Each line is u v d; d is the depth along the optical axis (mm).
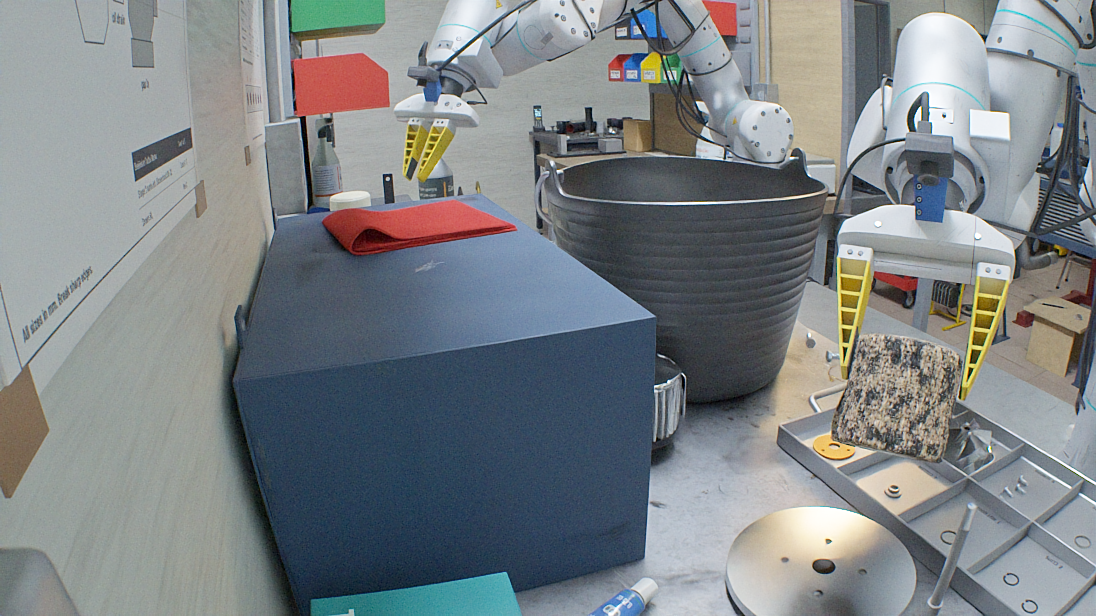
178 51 310
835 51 1695
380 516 399
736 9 2065
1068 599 326
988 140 412
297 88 1216
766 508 528
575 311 434
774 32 1943
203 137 387
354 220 636
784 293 673
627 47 5063
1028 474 499
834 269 1859
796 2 1806
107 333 185
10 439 106
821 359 797
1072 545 393
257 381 350
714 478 578
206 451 298
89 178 176
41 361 130
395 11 4434
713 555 478
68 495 133
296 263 573
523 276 509
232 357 417
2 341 110
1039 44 480
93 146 180
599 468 441
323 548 393
